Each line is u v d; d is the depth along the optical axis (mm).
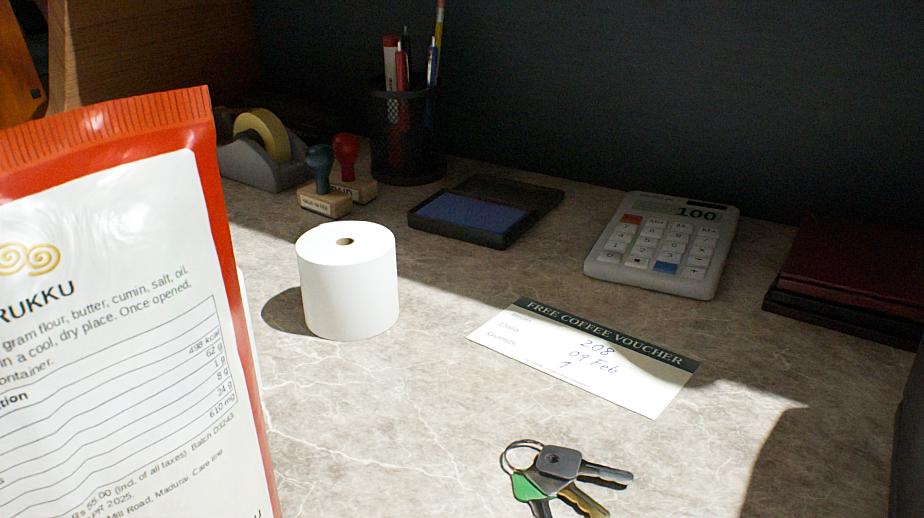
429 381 464
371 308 498
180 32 824
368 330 505
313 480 391
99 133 245
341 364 482
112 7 750
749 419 428
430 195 726
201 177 268
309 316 510
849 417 428
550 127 746
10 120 1681
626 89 686
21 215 225
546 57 716
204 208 271
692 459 400
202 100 262
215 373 287
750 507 370
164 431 271
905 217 601
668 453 404
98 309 246
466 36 755
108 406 254
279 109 823
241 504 312
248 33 906
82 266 239
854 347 489
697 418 429
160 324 261
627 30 662
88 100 753
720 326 514
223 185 758
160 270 259
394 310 520
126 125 250
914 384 375
